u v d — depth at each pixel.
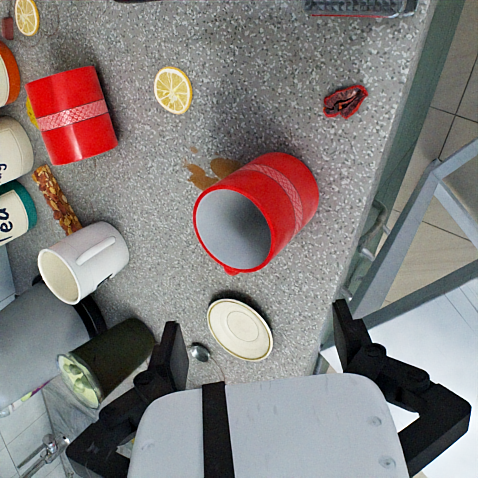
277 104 0.392
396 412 0.561
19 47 0.542
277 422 0.154
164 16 0.410
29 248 0.766
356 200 0.393
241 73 0.396
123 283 0.650
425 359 0.500
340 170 0.388
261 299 0.512
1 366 0.606
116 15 0.439
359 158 0.374
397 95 0.333
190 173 0.483
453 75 1.074
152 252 0.580
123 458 0.169
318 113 0.375
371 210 0.776
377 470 0.130
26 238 0.755
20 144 0.605
